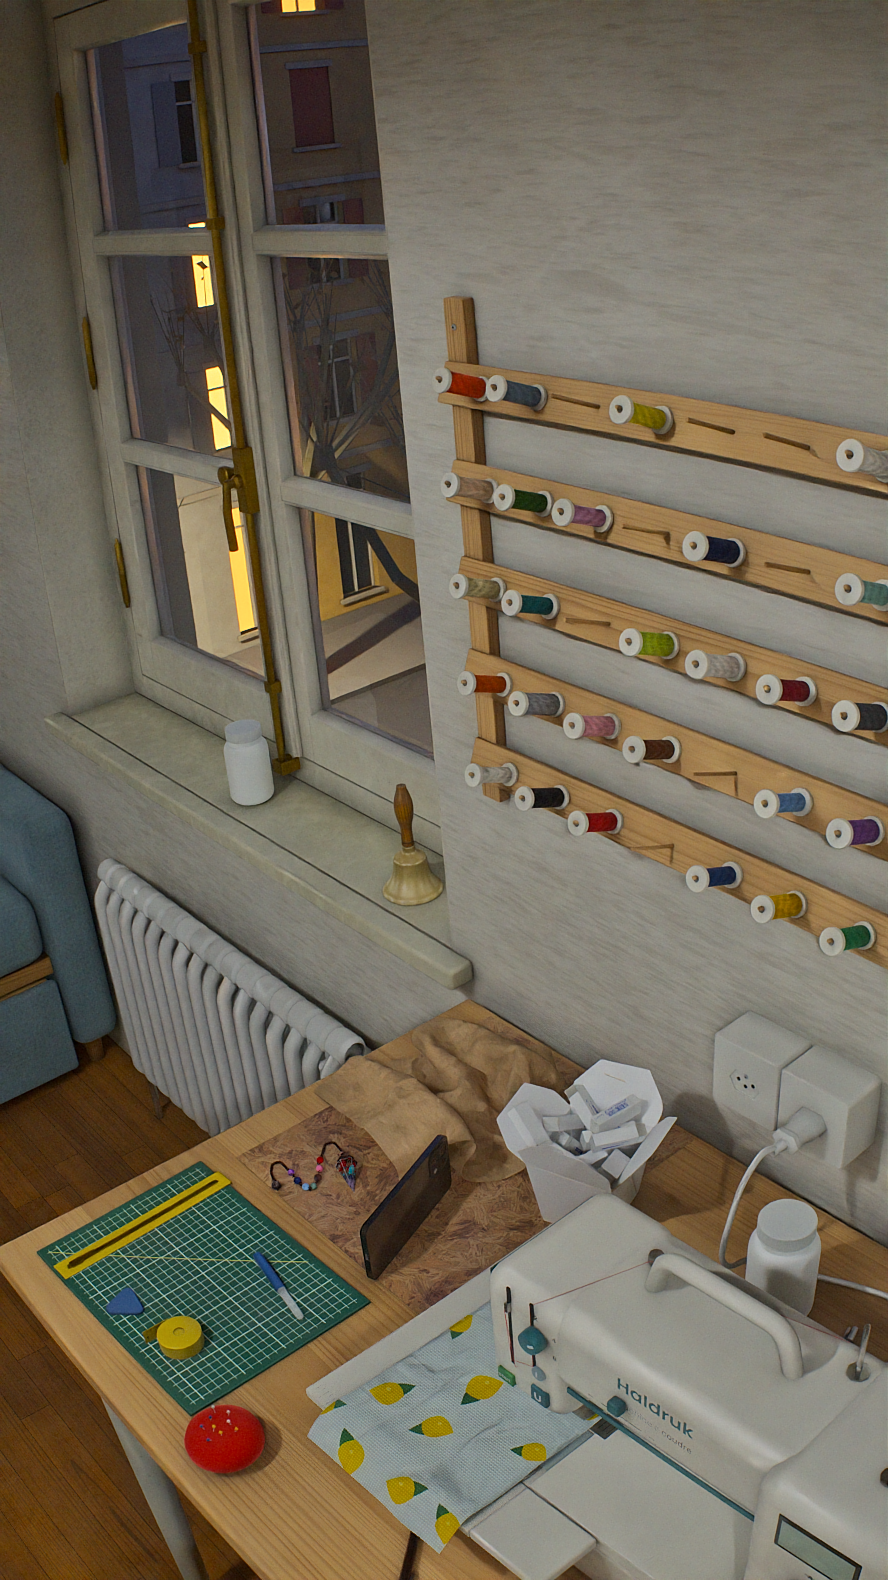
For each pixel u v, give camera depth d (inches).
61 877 108.23
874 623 44.75
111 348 90.93
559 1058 66.17
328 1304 53.35
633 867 58.97
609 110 44.74
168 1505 64.63
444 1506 40.62
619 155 45.28
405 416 59.95
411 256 55.70
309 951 85.37
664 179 44.24
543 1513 40.13
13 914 106.96
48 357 92.44
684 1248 39.91
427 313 56.31
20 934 107.55
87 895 114.06
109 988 117.12
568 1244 40.38
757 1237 49.51
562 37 44.85
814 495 44.75
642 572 52.40
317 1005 87.24
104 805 103.71
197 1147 62.50
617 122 44.71
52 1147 108.21
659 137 43.62
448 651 63.70
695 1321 37.24
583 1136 55.74
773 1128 54.39
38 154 86.42
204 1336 52.12
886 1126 52.18
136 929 93.92
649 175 44.66
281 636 85.25
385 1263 54.88
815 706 46.49
